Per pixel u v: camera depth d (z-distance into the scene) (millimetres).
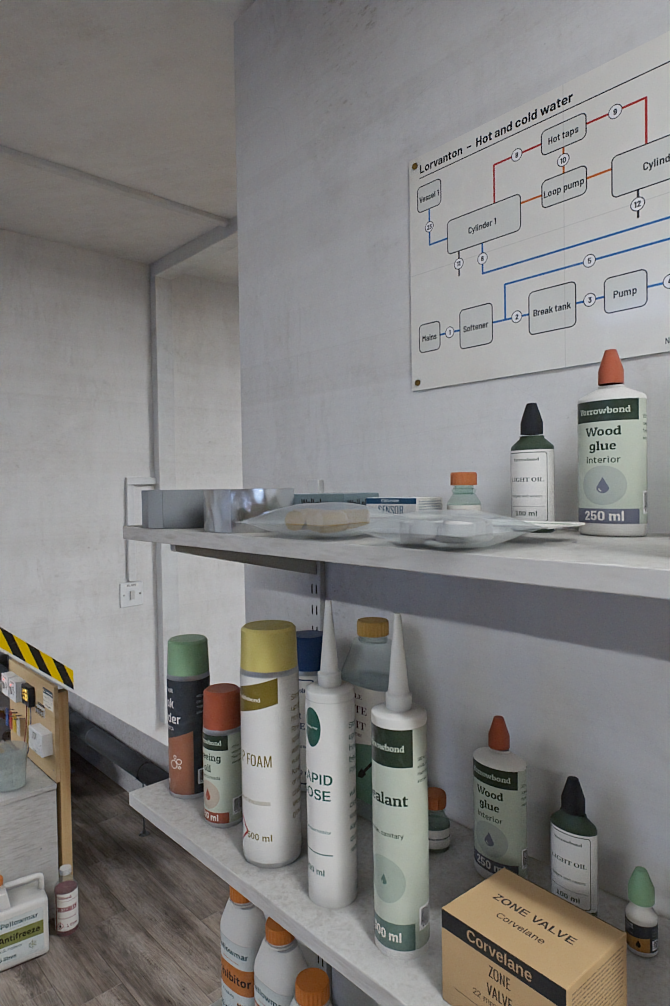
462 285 770
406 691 570
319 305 963
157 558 2309
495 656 753
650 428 618
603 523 569
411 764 554
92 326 2152
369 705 778
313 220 968
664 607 613
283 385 1032
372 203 878
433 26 794
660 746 619
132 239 2058
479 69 747
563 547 481
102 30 1120
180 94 1306
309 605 981
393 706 567
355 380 911
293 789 705
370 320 887
